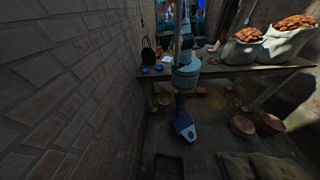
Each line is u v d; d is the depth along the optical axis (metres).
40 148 0.310
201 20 3.679
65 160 0.383
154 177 1.152
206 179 1.088
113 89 0.734
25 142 0.278
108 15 0.700
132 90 1.124
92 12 0.551
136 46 1.326
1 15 0.245
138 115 1.319
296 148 1.183
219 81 2.280
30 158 0.287
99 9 0.608
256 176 0.886
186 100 1.984
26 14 0.288
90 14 0.536
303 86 1.133
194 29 1.203
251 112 1.569
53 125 0.347
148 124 1.695
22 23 0.281
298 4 1.153
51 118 0.342
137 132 1.254
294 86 1.213
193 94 1.995
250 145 1.269
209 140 1.378
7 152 0.248
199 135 1.446
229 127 1.473
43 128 0.319
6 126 0.248
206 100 1.915
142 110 1.534
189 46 0.726
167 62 1.330
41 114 0.314
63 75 0.384
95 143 0.539
